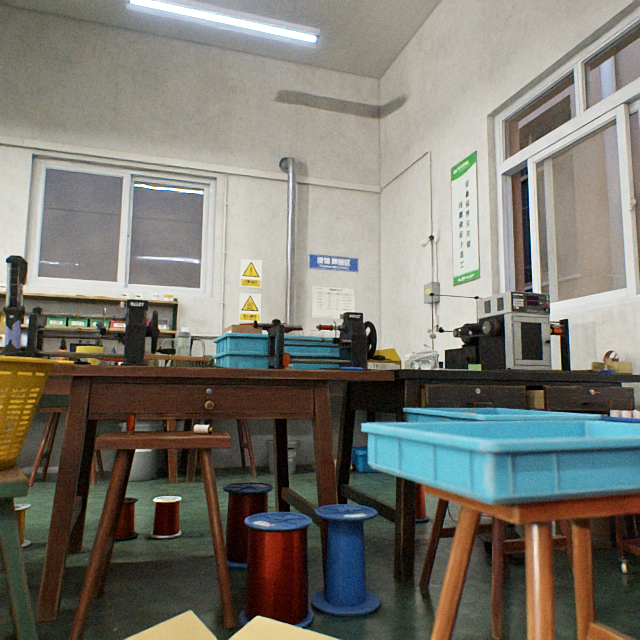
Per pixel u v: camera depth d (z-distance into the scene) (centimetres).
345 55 518.8
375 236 536.1
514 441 69.2
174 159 479.3
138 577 192.7
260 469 454.6
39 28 460.9
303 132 525.3
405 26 476.6
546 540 76.6
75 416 167.5
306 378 188.8
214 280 481.7
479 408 202.1
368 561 213.4
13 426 131.6
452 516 291.4
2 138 438.2
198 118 494.6
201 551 224.2
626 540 206.2
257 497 209.9
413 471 85.4
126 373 170.9
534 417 146.2
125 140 472.1
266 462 477.0
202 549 227.0
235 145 502.4
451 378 206.3
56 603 157.2
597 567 209.0
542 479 71.5
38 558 212.9
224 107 503.5
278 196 509.6
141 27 481.5
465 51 406.3
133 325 187.6
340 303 515.8
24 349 191.5
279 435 248.9
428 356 219.0
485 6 384.4
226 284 484.6
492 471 69.0
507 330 227.6
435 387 202.5
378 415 514.8
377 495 347.5
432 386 202.2
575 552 101.8
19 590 119.6
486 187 372.6
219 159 496.2
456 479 75.0
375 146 548.0
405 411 192.7
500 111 370.8
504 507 75.1
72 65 465.7
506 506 74.8
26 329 426.3
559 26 312.8
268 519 163.4
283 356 197.1
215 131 498.1
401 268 489.6
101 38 476.0
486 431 110.5
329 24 475.0
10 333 174.5
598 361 253.4
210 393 181.4
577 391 214.4
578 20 298.9
